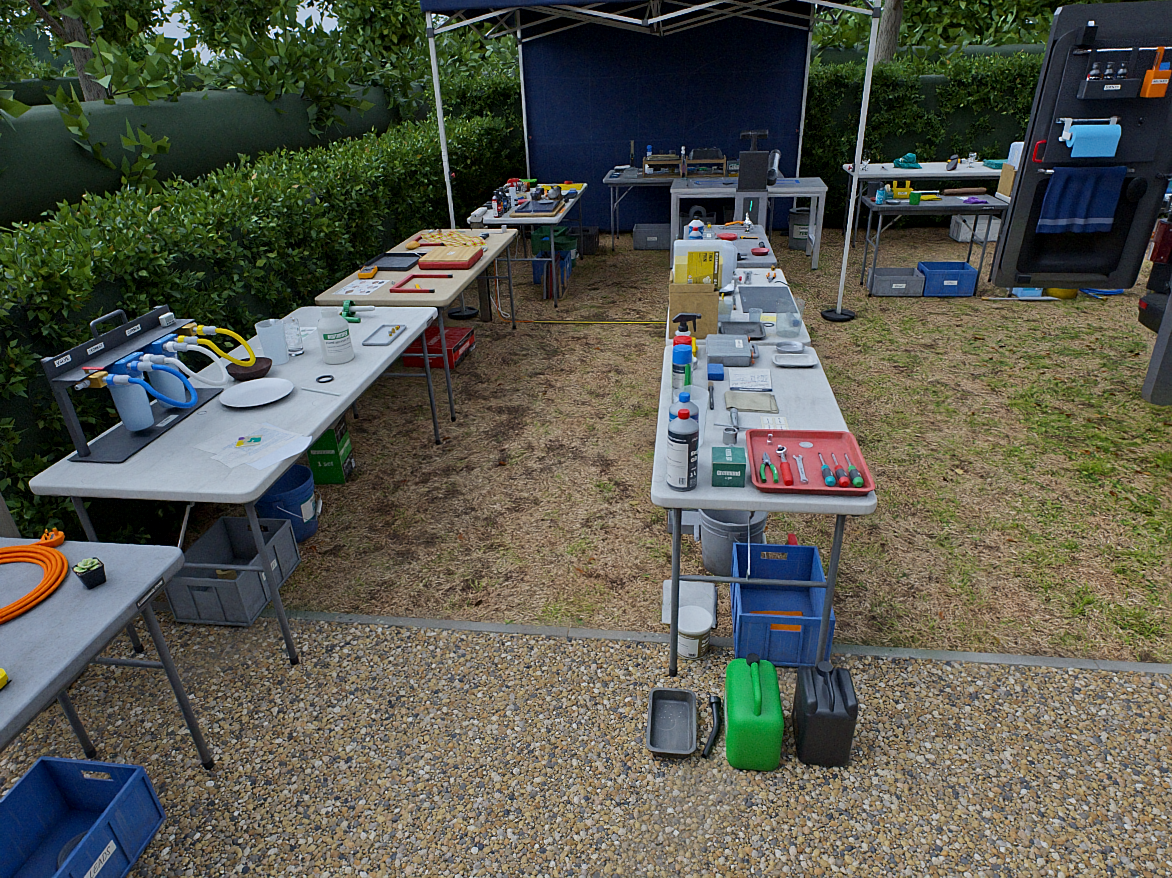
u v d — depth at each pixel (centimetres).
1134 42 363.5
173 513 311.3
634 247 781.3
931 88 766.2
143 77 1072.9
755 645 240.3
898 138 791.8
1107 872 179.7
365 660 253.4
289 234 400.2
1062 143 388.6
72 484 219.0
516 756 216.1
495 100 825.9
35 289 241.9
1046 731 217.1
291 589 289.5
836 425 236.2
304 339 330.7
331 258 459.1
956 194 595.9
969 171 709.7
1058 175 391.5
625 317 581.1
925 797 199.2
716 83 764.1
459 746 220.1
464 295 652.0
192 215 335.6
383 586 286.6
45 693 146.3
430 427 415.5
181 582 262.4
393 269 435.6
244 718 232.1
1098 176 388.3
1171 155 388.5
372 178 467.0
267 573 233.9
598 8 748.5
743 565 272.6
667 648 253.5
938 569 286.6
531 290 659.9
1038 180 402.2
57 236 273.8
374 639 262.6
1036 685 233.0
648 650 252.9
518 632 262.8
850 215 525.5
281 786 209.5
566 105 792.4
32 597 167.5
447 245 491.0
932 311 568.3
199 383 287.7
